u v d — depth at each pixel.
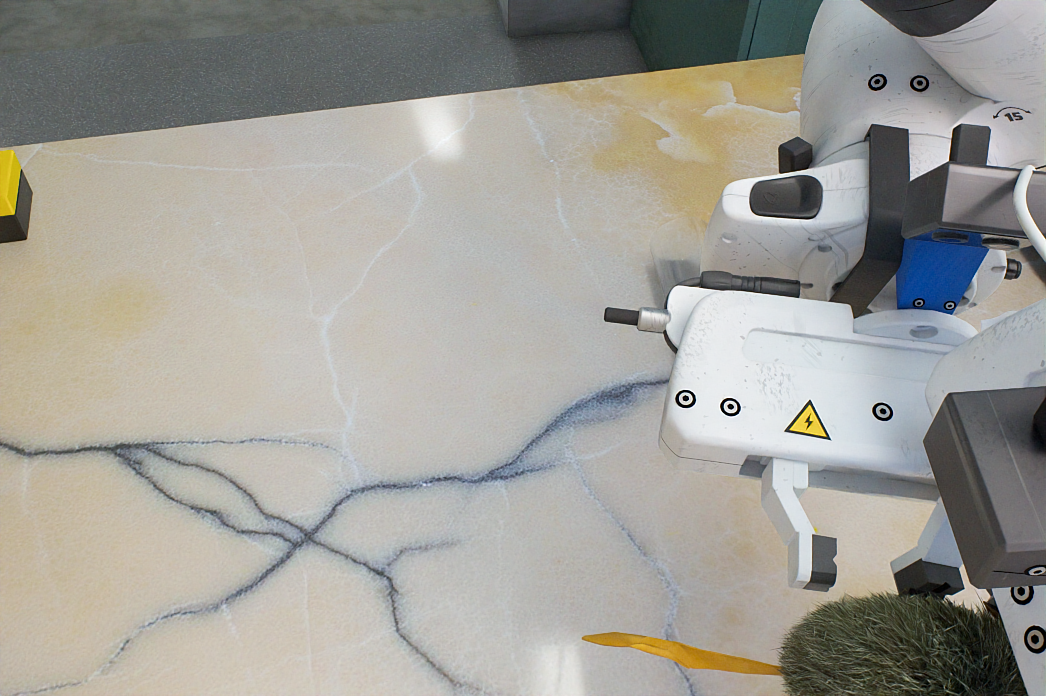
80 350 0.842
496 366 0.842
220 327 0.862
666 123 1.060
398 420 0.804
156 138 1.023
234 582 0.710
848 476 0.417
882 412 0.399
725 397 0.402
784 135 1.052
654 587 0.716
